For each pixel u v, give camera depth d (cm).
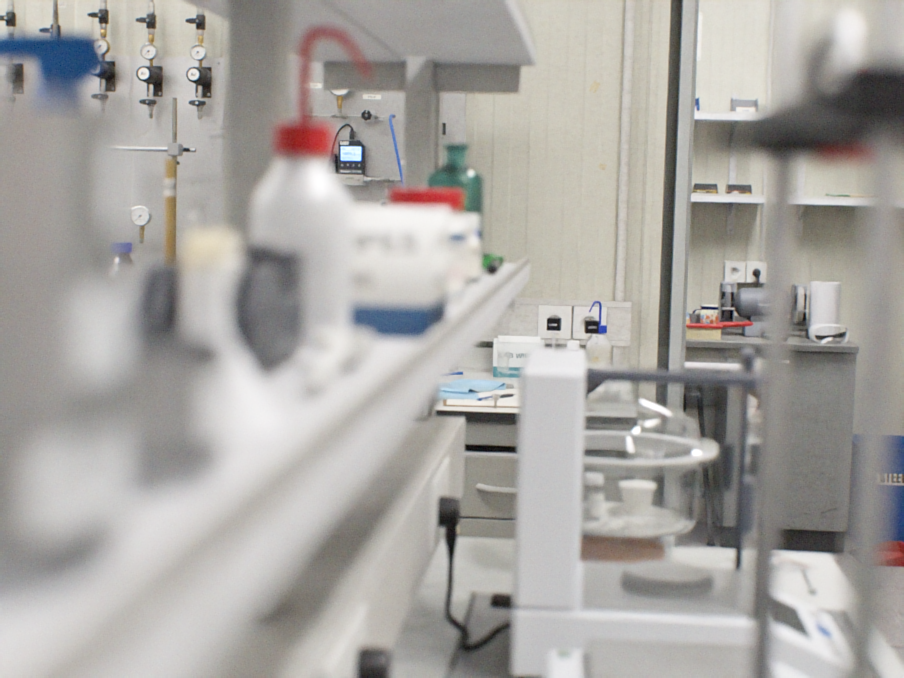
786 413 599.4
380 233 97.9
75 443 34.5
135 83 395.2
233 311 71.2
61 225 33.7
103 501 35.7
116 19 394.2
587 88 384.8
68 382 34.2
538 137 387.1
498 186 389.2
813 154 76.1
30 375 33.3
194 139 395.1
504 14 152.4
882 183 49.3
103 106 34.6
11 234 32.7
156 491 46.1
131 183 397.8
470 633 171.3
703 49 644.9
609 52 383.5
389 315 98.3
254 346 70.7
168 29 393.2
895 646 481.2
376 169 377.6
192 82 384.1
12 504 33.3
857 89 48.7
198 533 36.1
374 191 378.1
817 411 598.2
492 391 342.9
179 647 34.0
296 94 377.7
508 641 168.6
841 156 76.0
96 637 28.5
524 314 386.4
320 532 142.1
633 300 388.7
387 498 158.7
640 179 385.7
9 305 32.8
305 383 74.5
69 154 33.7
